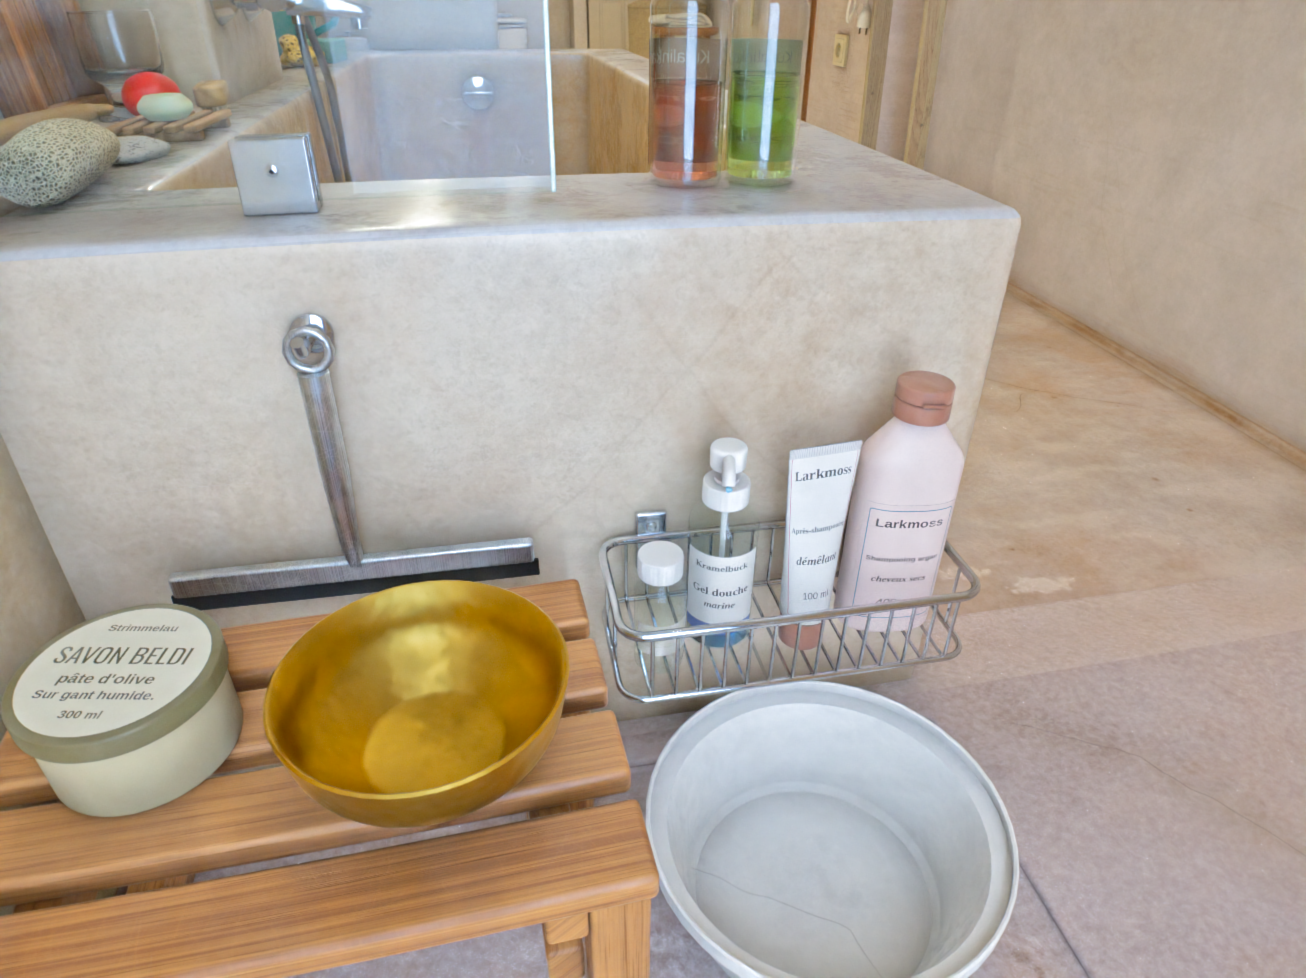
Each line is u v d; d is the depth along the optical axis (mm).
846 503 555
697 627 531
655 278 523
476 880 373
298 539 571
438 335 515
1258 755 696
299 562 561
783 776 670
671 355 553
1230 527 1046
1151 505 1089
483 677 467
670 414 577
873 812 652
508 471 576
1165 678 777
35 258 447
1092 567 969
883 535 568
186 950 341
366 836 403
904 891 596
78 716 376
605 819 402
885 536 568
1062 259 1687
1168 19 1353
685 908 500
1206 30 1281
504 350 528
